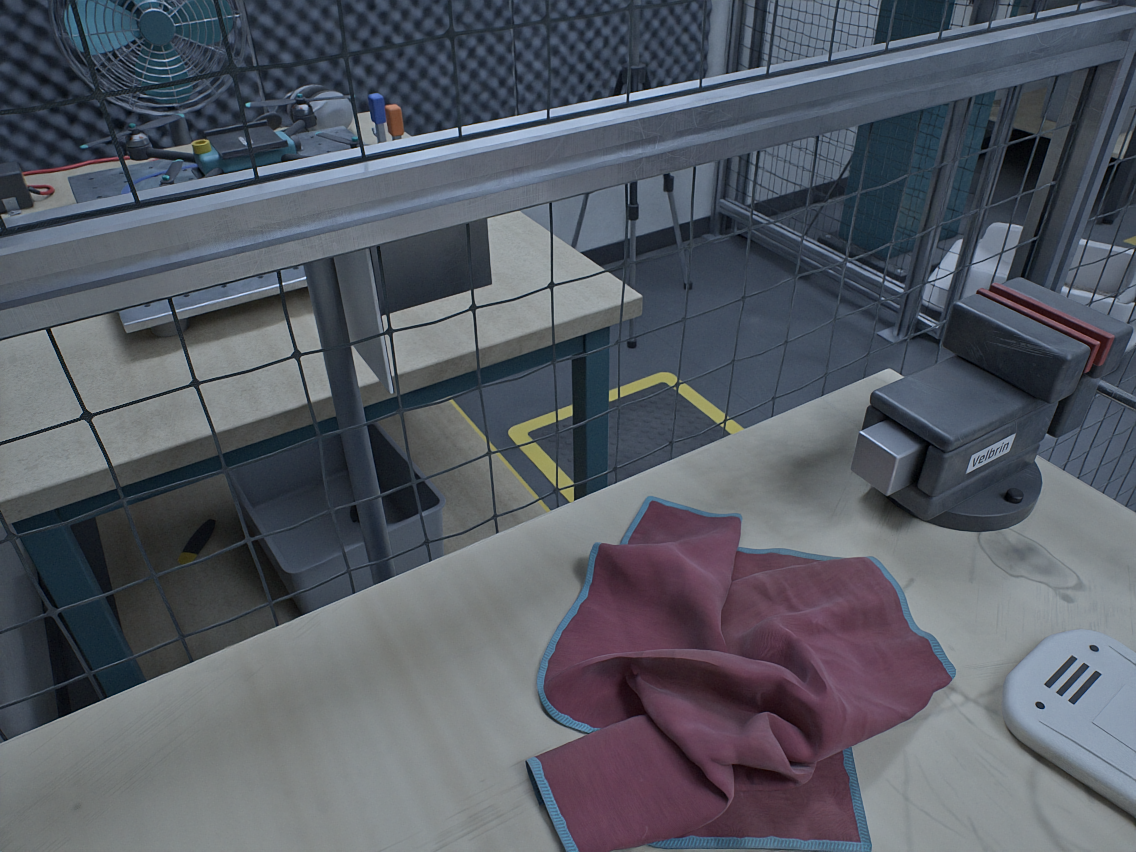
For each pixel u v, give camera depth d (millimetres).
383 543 749
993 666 446
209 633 1360
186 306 1013
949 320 537
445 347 1015
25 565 454
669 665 418
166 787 399
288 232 425
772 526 532
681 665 415
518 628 471
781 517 539
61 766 408
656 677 427
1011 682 424
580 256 1206
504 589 494
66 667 1557
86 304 385
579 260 1195
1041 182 811
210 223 396
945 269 2482
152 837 380
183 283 403
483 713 428
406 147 454
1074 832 375
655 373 2303
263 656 458
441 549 1435
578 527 534
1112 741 396
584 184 494
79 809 391
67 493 837
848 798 387
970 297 533
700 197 2904
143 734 422
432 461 1700
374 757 409
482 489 1629
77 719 429
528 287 1133
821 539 522
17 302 374
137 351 1019
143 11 1544
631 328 2389
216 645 1341
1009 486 538
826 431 609
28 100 1773
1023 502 526
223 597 1421
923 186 2661
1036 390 500
